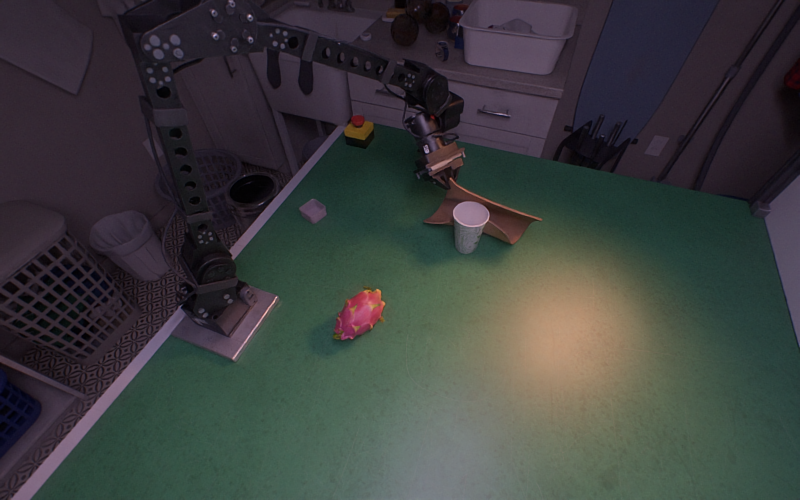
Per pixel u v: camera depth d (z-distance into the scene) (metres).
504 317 0.782
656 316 0.778
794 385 0.685
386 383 0.700
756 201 0.946
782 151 1.783
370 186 1.044
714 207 0.971
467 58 1.464
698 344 0.738
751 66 1.593
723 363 0.713
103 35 1.672
